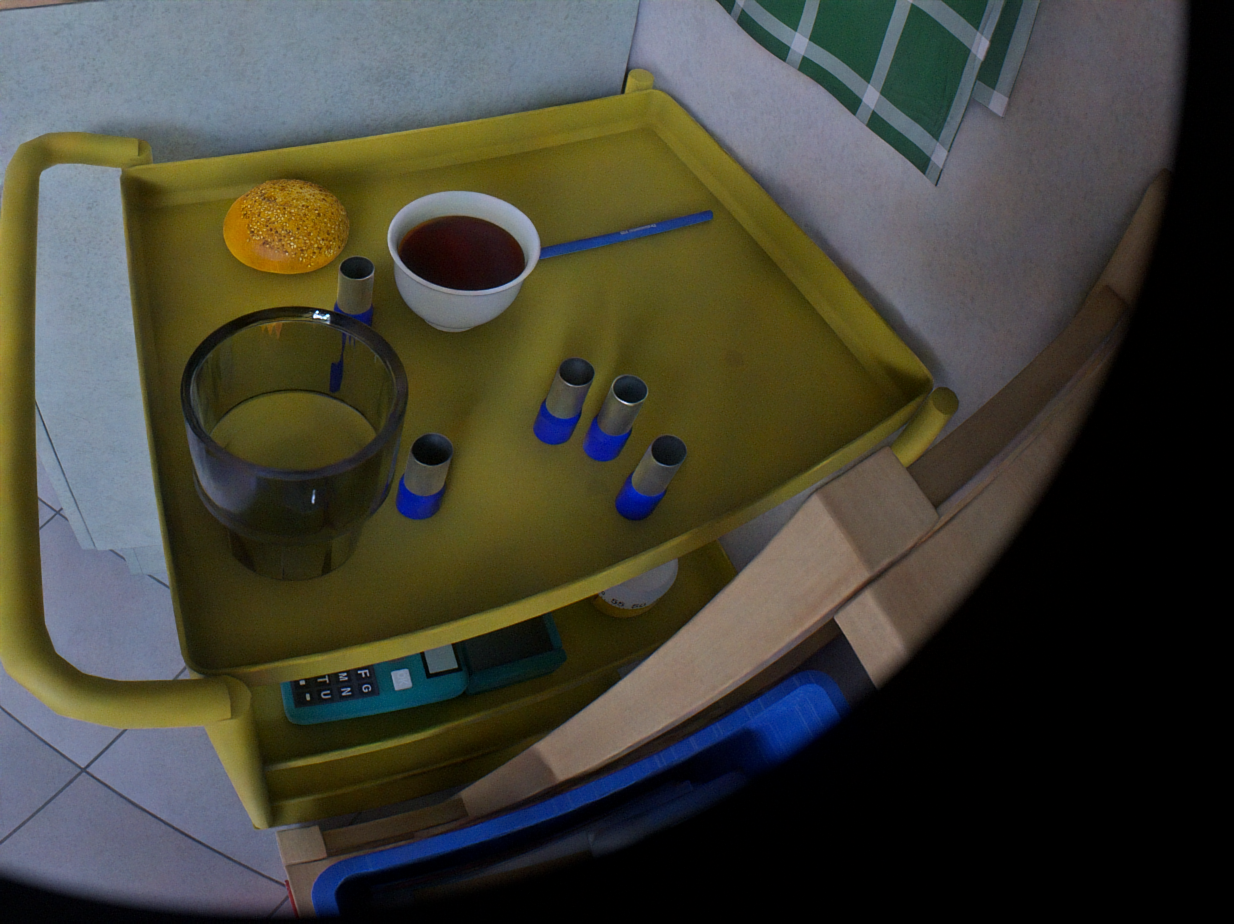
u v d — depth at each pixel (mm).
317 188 499
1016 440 152
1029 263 263
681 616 442
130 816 559
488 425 367
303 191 492
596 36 635
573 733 235
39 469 1059
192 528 318
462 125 562
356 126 623
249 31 569
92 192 602
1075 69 242
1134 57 203
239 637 265
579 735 229
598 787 223
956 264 318
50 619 824
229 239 480
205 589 288
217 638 265
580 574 280
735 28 530
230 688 218
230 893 460
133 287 426
